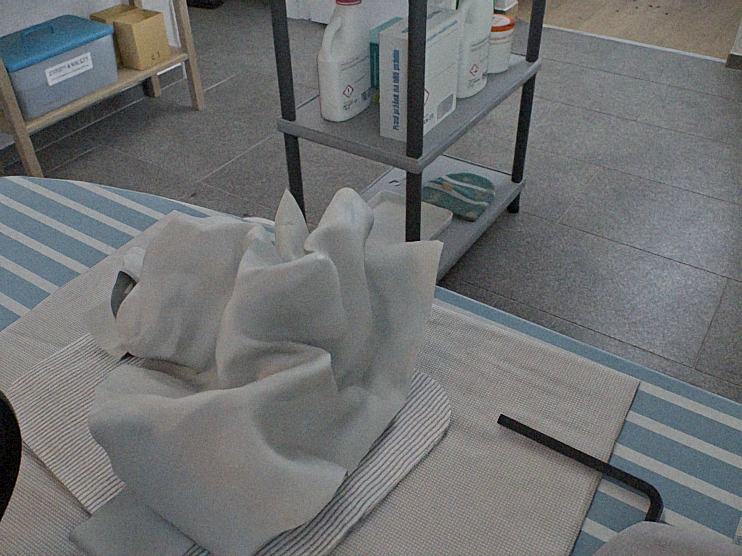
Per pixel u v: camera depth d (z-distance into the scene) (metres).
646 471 0.330
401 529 0.309
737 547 0.256
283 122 1.497
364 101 1.514
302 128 1.475
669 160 2.231
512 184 1.944
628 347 1.581
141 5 2.474
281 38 1.382
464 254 1.863
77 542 0.292
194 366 0.366
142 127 2.480
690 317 1.655
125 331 0.362
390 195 1.874
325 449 0.328
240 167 2.245
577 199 2.062
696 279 1.764
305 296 0.309
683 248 1.866
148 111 2.581
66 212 0.515
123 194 0.533
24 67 1.953
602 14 3.318
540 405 0.363
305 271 0.308
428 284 0.378
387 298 0.392
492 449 0.342
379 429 0.339
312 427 0.319
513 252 1.866
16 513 0.318
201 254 0.346
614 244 1.886
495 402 0.365
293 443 0.312
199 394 0.286
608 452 0.338
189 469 0.286
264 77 2.801
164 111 2.578
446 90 1.459
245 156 2.300
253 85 2.742
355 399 0.347
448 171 2.005
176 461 0.287
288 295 0.305
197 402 0.283
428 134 1.441
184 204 0.520
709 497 0.319
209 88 2.732
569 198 2.067
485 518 0.312
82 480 0.328
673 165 2.206
